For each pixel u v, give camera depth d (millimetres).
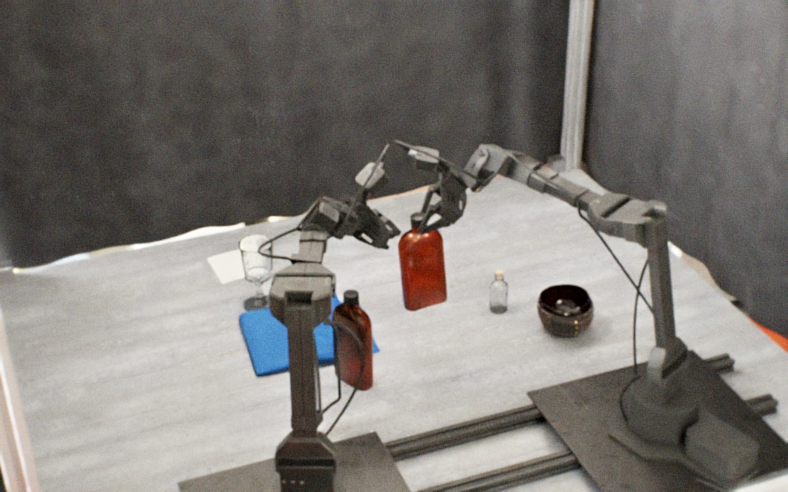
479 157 2303
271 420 2407
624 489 2179
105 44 2702
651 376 2224
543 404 2384
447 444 2325
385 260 2909
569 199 2206
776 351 2587
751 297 2677
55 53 2680
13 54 2645
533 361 2564
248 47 2840
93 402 2460
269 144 2977
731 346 2604
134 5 2692
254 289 2807
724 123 2675
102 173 2861
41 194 2821
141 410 2437
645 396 2271
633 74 2985
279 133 2963
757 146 2567
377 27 2932
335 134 3045
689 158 2817
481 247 2956
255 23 2809
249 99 2910
